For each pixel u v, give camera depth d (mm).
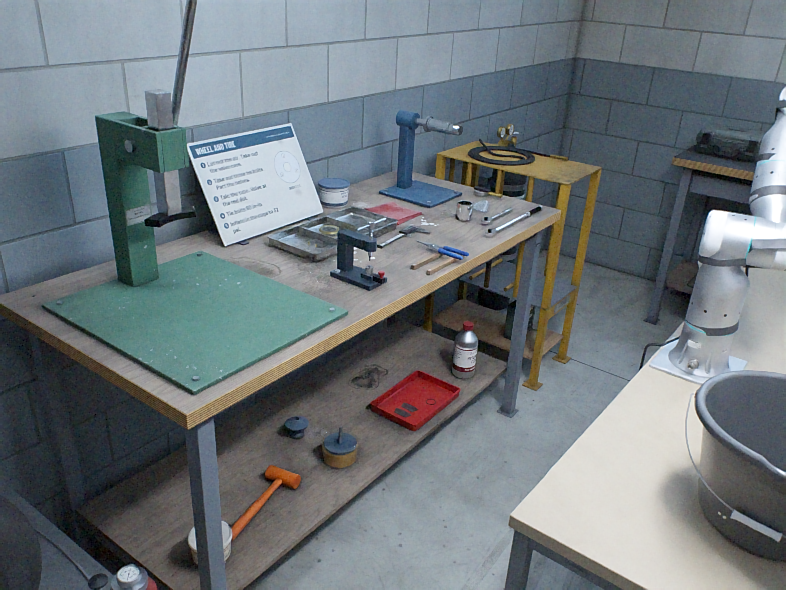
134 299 1747
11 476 1977
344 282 1927
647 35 3845
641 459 1543
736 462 1238
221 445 2332
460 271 2089
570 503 1406
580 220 4441
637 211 4200
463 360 2736
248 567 1883
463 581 2152
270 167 2265
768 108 3613
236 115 2220
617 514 1385
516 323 2764
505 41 3417
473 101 3350
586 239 3093
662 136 3972
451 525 2360
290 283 1904
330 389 2661
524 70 3664
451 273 2047
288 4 2252
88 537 2119
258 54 2216
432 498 2472
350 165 2753
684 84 3814
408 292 1891
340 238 1915
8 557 1309
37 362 1833
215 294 1794
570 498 1419
